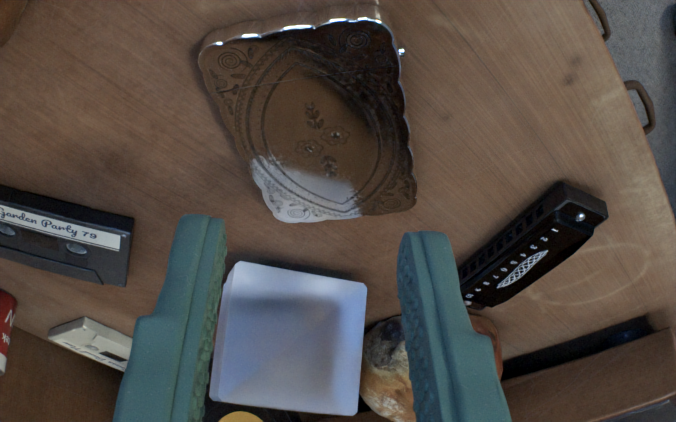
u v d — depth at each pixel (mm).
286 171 204
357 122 182
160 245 266
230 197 232
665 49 1015
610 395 332
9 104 179
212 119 192
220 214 242
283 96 172
